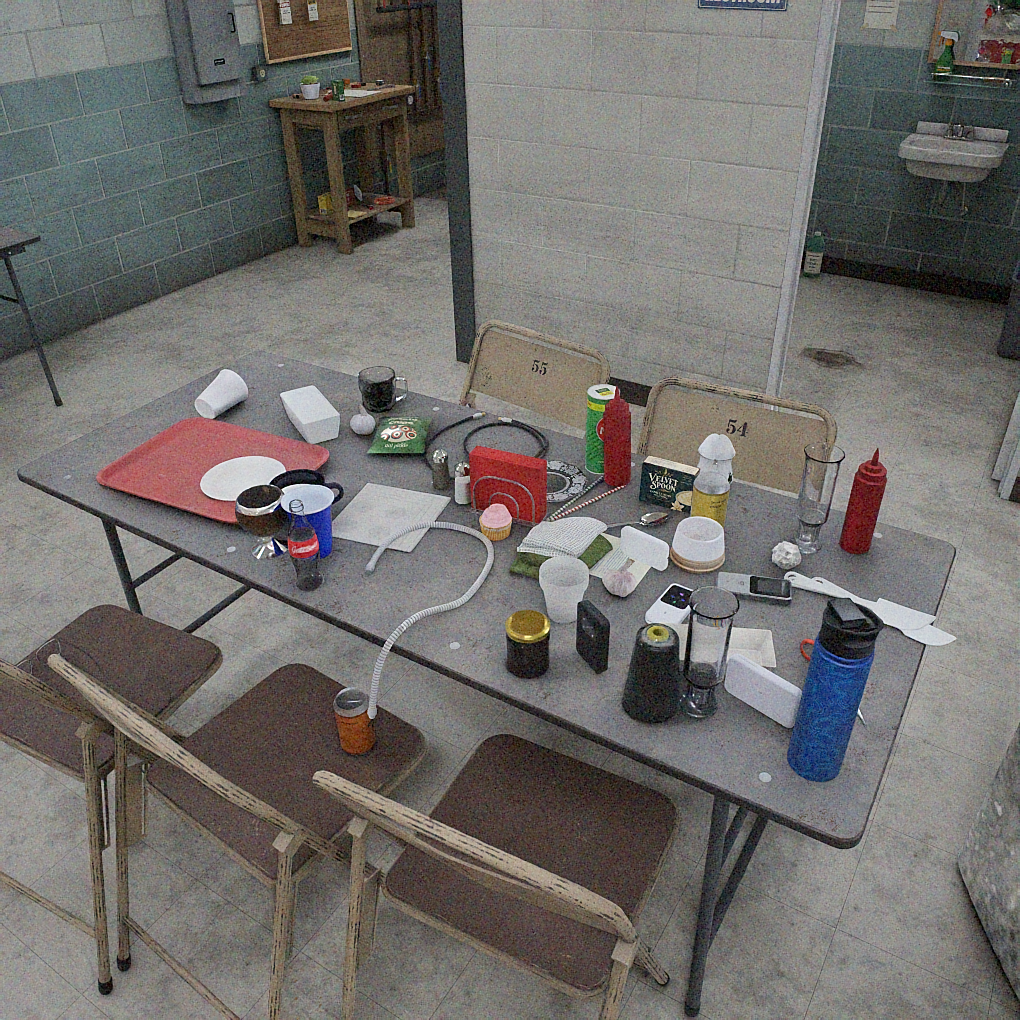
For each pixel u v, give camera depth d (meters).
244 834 1.444
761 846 1.928
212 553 1.637
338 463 1.903
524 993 1.668
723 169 3.036
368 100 5.199
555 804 1.485
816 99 2.765
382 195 5.947
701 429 2.100
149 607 2.660
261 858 1.405
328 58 5.481
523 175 3.467
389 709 2.296
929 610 1.461
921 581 1.526
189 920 1.803
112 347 4.359
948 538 2.875
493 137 3.454
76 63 4.125
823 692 1.091
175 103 4.653
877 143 4.587
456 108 3.464
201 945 1.757
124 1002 1.657
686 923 1.781
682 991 1.664
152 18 4.388
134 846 1.954
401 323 4.526
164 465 1.905
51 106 4.085
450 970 1.709
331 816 1.472
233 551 1.641
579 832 1.437
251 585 1.572
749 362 3.342
